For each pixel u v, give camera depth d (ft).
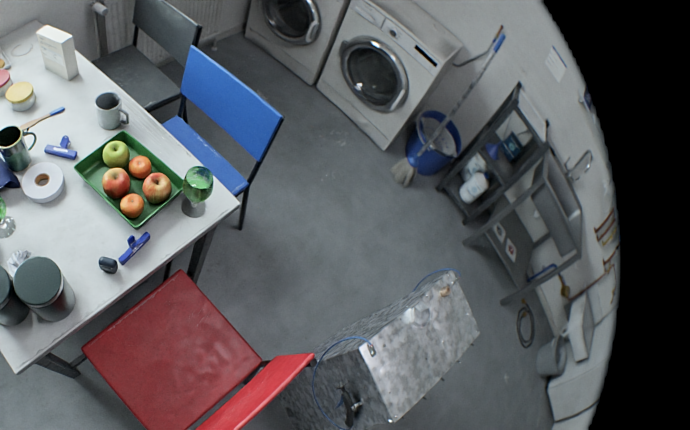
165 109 7.017
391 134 6.350
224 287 5.843
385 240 6.163
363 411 3.049
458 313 2.908
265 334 5.598
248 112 3.977
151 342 4.052
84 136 3.796
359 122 6.915
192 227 3.458
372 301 5.774
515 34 3.217
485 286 5.866
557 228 3.605
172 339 4.065
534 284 4.561
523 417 4.753
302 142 6.831
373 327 3.392
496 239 5.400
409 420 5.046
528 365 5.185
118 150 3.486
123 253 3.279
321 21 5.871
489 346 5.419
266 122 3.855
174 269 5.931
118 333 4.079
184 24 4.344
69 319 3.161
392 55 5.038
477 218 6.425
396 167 6.501
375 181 6.593
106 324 5.629
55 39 3.562
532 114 3.679
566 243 3.446
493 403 4.989
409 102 5.482
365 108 6.528
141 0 4.727
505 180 4.805
